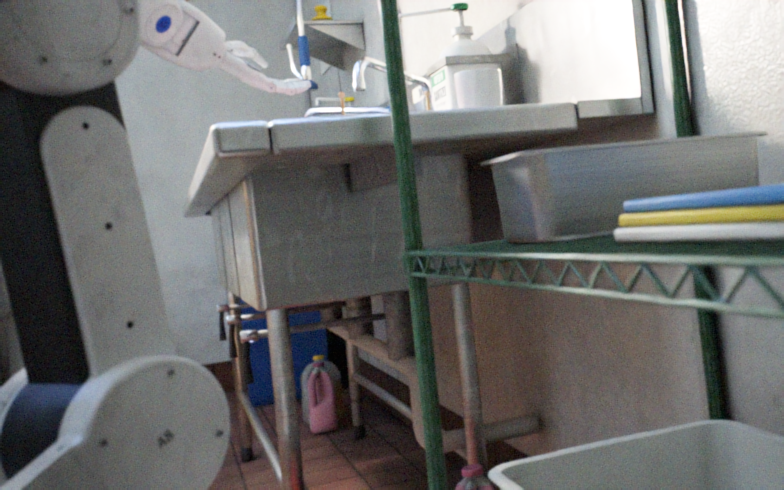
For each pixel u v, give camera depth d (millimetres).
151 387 891
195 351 4516
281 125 1263
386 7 1212
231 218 2257
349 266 1852
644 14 1492
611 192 1012
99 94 928
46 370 921
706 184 1058
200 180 1745
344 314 3242
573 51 1694
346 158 1720
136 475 871
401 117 1208
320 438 3306
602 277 1726
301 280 1816
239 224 1987
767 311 483
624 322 1658
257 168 1732
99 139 911
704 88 1349
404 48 2925
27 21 835
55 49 852
